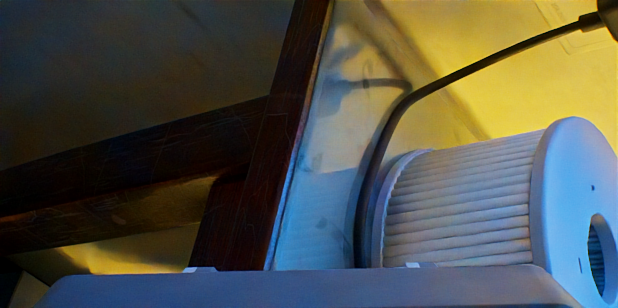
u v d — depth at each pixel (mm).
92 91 762
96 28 690
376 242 478
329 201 466
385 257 479
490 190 454
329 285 166
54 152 860
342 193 477
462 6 595
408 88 555
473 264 445
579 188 468
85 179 624
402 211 482
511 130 694
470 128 702
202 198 578
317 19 499
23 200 658
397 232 477
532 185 436
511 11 590
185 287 168
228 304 158
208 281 171
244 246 433
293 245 436
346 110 494
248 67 693
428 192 478
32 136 843
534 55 620
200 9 648
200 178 558
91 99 772
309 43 492
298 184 448
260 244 427
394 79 543
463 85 661
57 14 685
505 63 632
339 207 473
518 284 164
